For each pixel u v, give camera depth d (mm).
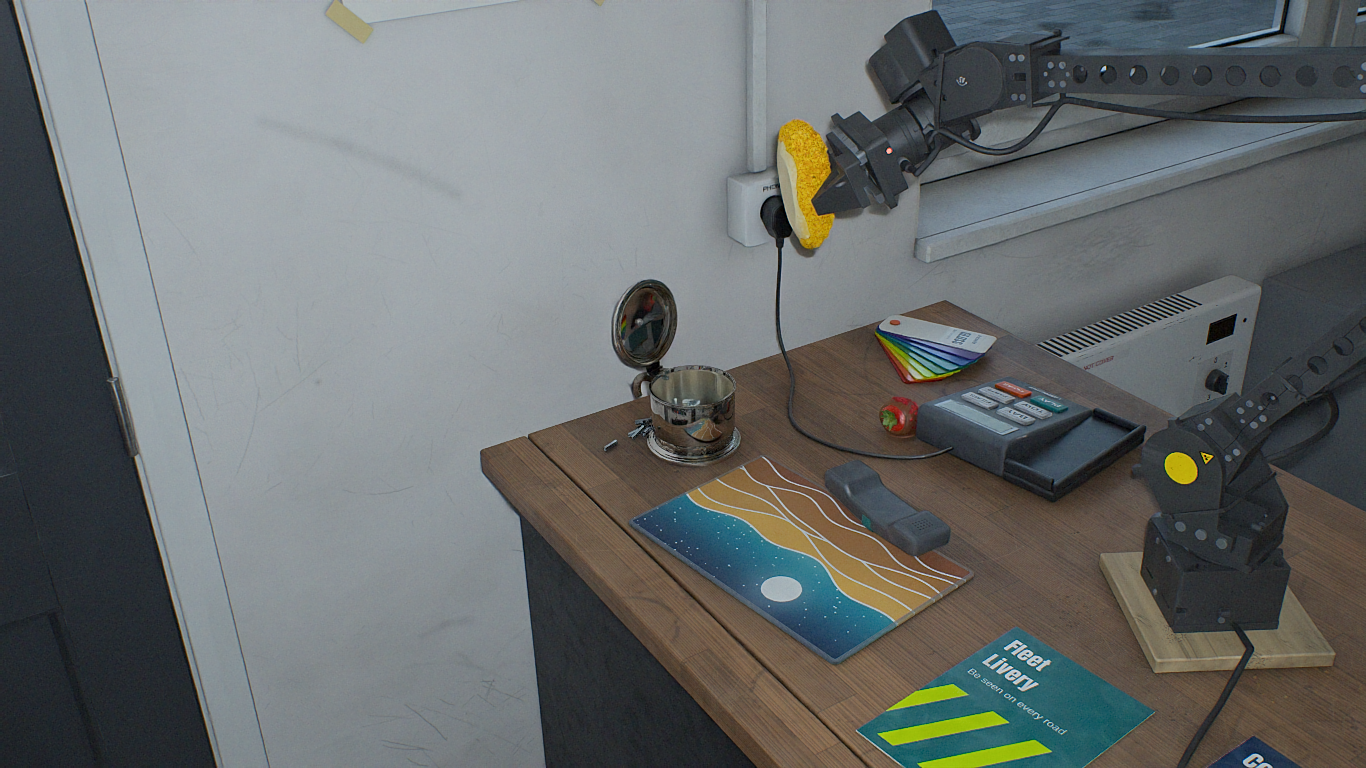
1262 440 1110
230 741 1544
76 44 1160
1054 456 1433
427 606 1621
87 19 1157
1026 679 1137
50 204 1216
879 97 1692
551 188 1481
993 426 1433
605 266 1564
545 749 1753
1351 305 2247
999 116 2025
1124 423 1481
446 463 1552
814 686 1138
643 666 1367
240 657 1504
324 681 1581
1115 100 2157
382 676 1626
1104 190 1983
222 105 1249
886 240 1802
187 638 1472
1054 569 1279
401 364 1466
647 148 1530
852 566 1285
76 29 1155
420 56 1336
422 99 1356
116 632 1424
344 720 1621
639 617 1230
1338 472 2328
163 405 1335
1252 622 1164
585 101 1461
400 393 1480
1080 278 2068
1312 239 2392
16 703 1398
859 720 1100
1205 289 2178
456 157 1402
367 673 1612
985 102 1144
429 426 1519
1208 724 1077
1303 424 2364
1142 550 1303
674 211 1587
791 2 1559
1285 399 1066
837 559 1296
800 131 1199
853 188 1180
